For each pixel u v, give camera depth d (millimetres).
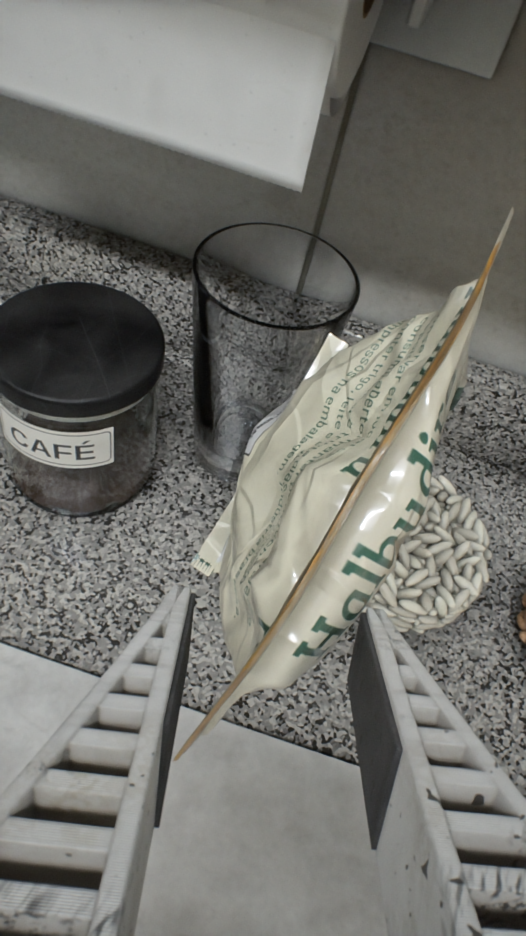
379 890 301
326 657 379
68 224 474
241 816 311
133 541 405
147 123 286
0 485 414
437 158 372
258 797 318
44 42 274
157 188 443
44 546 393
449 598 370
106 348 351
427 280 428
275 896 294
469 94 343
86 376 336
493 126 351
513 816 96
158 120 283
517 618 403
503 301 421
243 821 310
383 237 417
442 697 119
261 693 361
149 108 281
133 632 370
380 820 112
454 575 382
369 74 352
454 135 360
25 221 470
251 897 292
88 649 360
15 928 74
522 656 400
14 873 83
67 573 385
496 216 384
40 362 337
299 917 290
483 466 491
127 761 99
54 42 273
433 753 109
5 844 81
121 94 280
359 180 395
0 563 382
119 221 472
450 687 380
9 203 478
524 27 315
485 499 471
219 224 448
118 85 278
